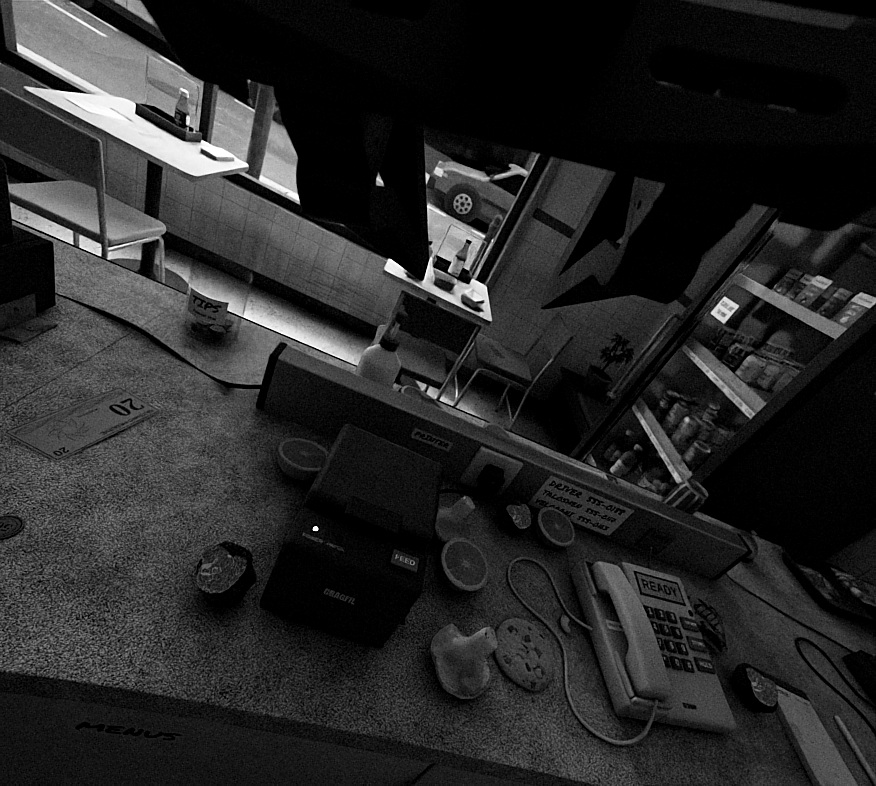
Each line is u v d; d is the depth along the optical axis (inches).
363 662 18.88
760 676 27.47
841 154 2.92
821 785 25.16
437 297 86.54
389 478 20.48
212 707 15.62
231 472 23.15
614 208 5.61
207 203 105.51
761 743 25.92
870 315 43.48
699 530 33.78
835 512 56.57
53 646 14.91
